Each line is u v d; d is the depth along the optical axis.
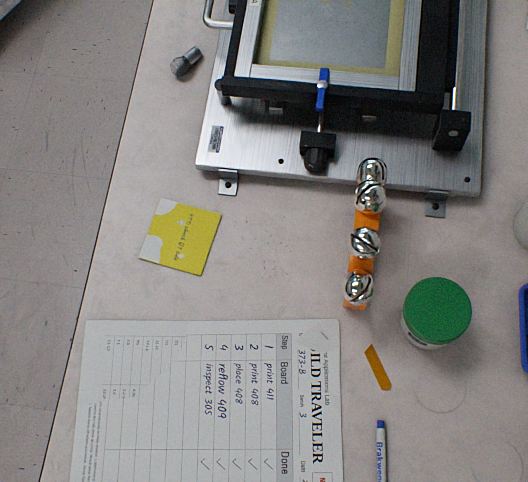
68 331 1.666
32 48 1.967
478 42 0.801
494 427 0.674
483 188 0.762
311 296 0.732
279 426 0.686
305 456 0.675
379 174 0.681
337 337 0.713
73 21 1.990
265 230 0.762
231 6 0.812
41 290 1.708
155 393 0.706
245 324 0.725
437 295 0.661
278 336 0.718
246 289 0.740
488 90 0.805
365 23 0.772
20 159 1.842
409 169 0.750
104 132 1.854
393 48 0.758
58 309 1.688
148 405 0.702
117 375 0.715
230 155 0.771
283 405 0.693
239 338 0.720
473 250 0.738
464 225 0.749
